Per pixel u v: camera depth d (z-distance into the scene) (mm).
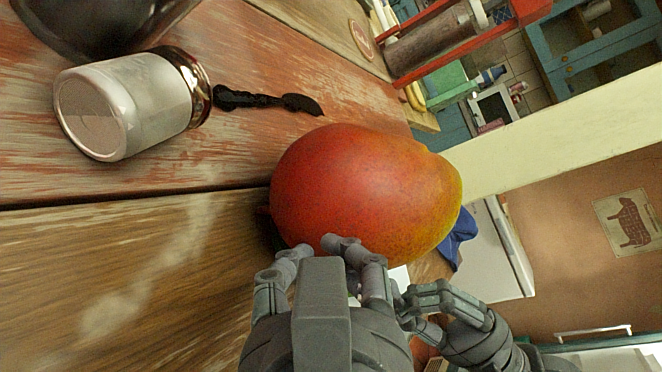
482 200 2313
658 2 2114
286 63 393
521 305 2789
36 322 138
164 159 214
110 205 178
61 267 151
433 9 910
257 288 157
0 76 158
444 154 1185
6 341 129
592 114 983
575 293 2609
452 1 900
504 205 2342
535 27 2371
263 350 110
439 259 596
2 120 153
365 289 140
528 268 2452
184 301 191
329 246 186
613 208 2471
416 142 236
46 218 153
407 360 111
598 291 2540
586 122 991
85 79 150
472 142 1140
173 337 179
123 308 165
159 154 212
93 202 182
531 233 2727
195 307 195
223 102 272
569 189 2592
